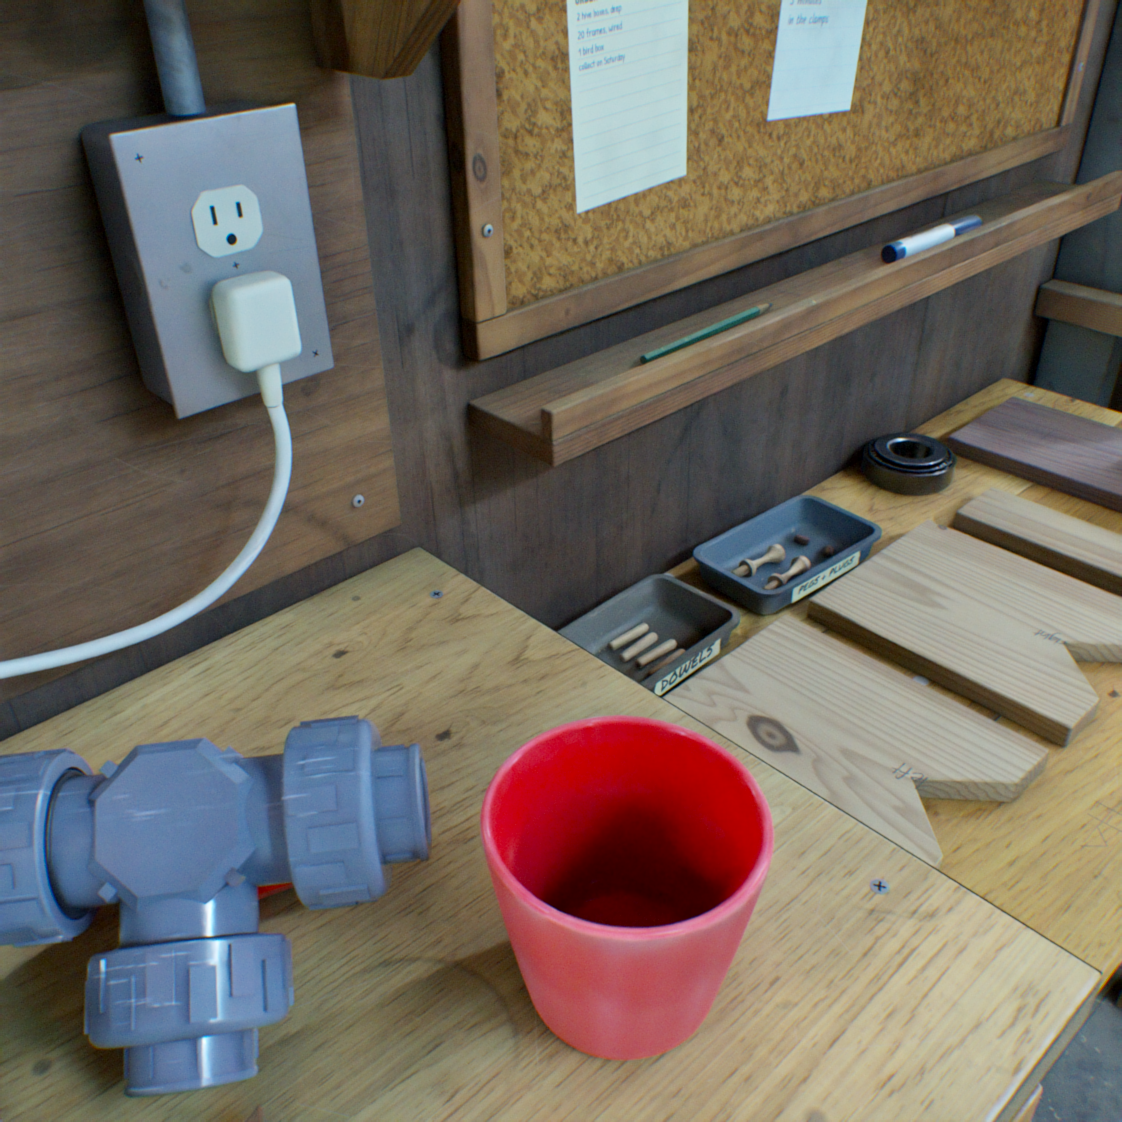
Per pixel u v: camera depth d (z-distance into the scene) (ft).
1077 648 2.714
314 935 1.531
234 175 1.584
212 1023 1.213
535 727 1.886
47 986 1.470
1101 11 3.581
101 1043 1.222
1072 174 3.923
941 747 2.397
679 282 2.566
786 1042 1.379
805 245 2.959
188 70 1.517
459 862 1.636
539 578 2.745
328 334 1.805
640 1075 1.346
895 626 2.771
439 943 1.515
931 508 3.382
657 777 1.447
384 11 1.566
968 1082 1.330
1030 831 2.271
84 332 1.659
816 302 2.609
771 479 3.331
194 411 1.692
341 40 1.668
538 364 2.435
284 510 2.051
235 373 1.714
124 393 1.741
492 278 2.165
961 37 3.005
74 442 1.717
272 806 1.310
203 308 1.634
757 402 3.107
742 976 1.461
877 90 2.835
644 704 1.931
